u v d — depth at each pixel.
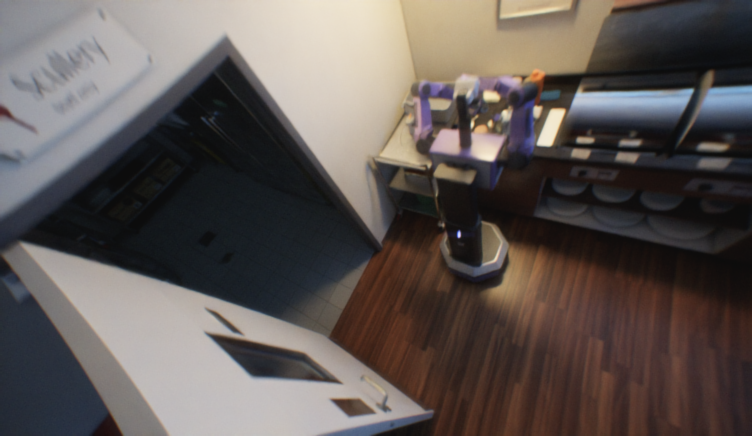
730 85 1.404
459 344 2.159
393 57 2.160
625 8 1.440
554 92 1.968
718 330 1.831
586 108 1.618
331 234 3.118
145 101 1.022
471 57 2.145
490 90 1.340
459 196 1.502
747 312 1.844
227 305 1.382
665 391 1.758
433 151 1.484
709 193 1.573
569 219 2.275
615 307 2.003
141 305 0.832
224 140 2.778
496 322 2.158
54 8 0.849
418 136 1.589
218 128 2.587
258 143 2.584
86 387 1.121
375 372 2.019
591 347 1.932
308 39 1.495
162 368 0.582
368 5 1.806
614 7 1.452
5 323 0.926
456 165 1.479
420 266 2.580
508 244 2.245
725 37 1.571
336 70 1.706
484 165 1.375
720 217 1.780
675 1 1.370
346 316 2.560
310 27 1.490
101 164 0.967
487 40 2.001
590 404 1.806
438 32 2.109
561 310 2.078
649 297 1.984
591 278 2.127
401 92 2.379
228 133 2.748
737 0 1.469
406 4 2.060
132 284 0.967
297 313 2.739
